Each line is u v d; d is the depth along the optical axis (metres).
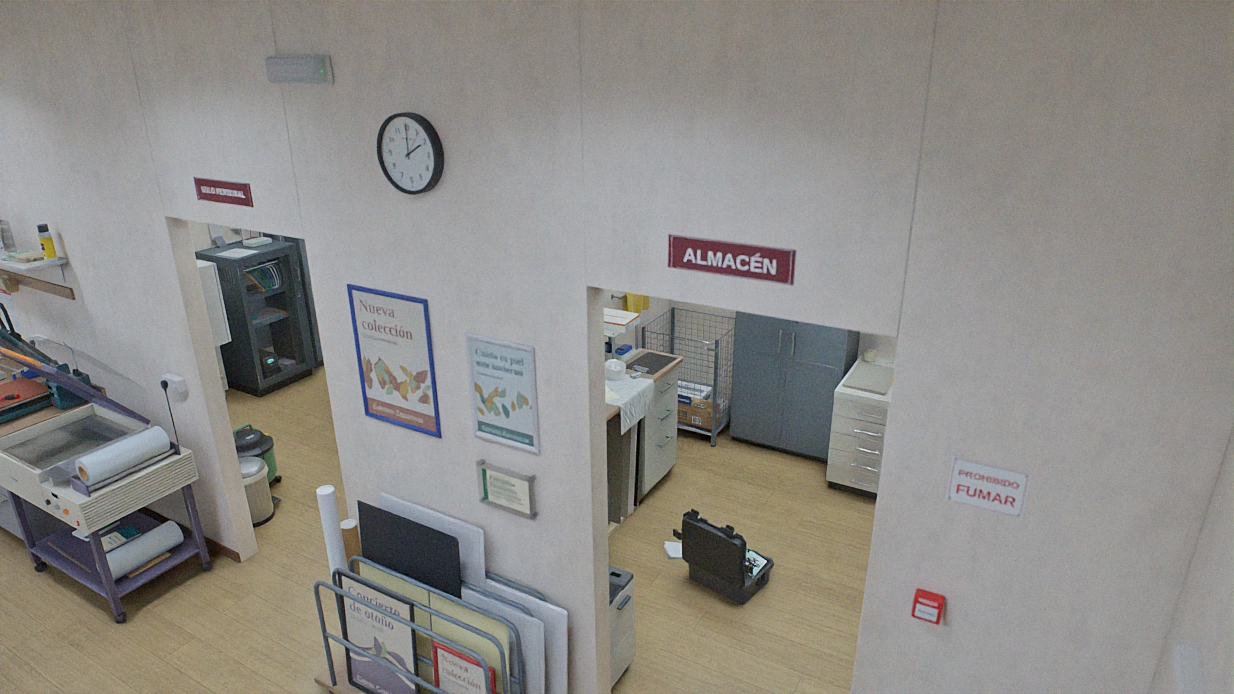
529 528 3.285
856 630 4.093
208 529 4.754
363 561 3.551
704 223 2.434
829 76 2.108
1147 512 2.052
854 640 4.025
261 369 6.736
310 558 4.708
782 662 3.892
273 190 3.418
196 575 4.559
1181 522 2.017
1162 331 1.903
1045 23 1.823
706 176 2.380
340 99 3.041
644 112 2.415
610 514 4.980
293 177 3.324
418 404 3.378
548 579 3.328
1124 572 2.131
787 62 2.151
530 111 2.621
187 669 3.871
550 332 2.885
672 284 2.561
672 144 2.402
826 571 4.548
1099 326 1.971
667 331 6.403
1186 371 1.904
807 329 5.386
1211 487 1.956
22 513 4.441
